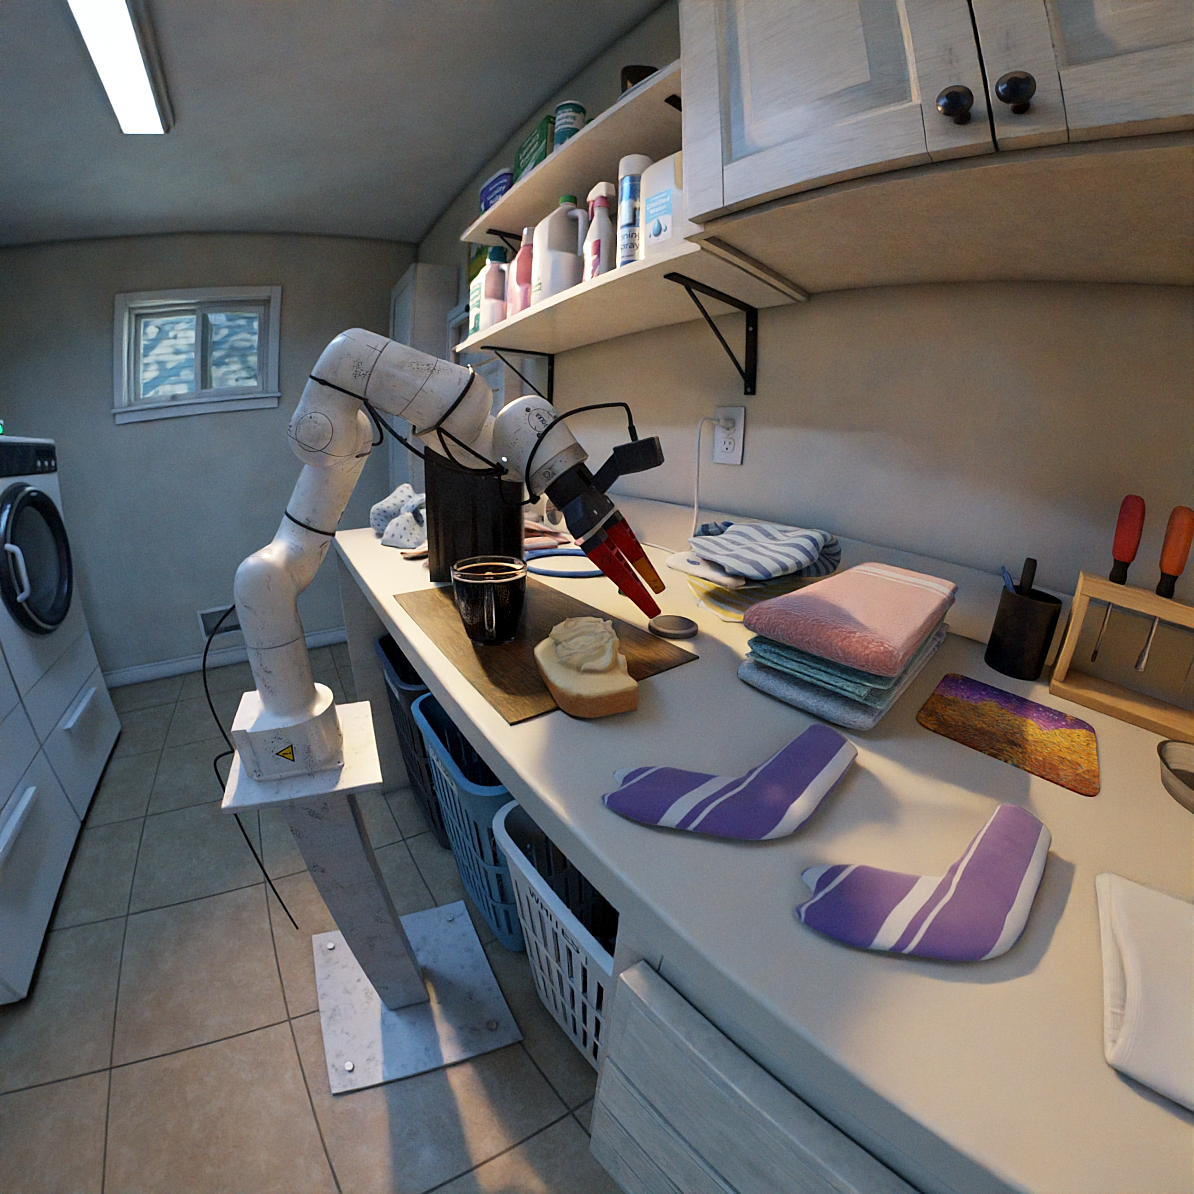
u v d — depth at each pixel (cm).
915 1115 8.4
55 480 106.7
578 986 54.5
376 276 213.2
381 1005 72.4
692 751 33.2
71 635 113.3
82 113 51.3
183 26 42.5
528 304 95.2
